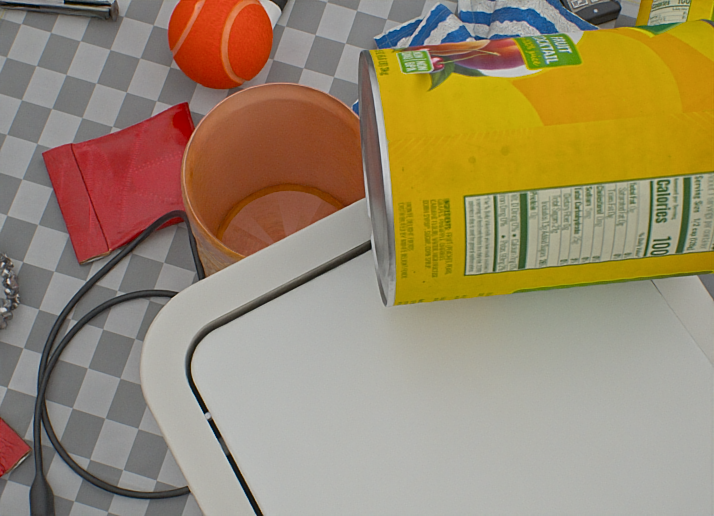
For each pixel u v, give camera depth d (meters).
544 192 0.340
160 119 0.790
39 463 0.724
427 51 0.358
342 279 0.406
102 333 0.757
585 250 0.350
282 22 0.825
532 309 0.398
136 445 0.736
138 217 0.770
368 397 0.388
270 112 0.672
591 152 0.340
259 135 0.696
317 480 0.377
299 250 0.406
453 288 0.359
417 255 0.345
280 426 0.386
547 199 0.341
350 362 0.393
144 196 0.771
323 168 0.735
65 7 0.814
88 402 0.744
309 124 0.684
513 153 0.338
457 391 0.387
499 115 0.340
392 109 0.340
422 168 0.337
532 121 0.340
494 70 0.348
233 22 0.754
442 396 0.387
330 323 0.400
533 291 0.400
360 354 0.394
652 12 0.766
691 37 0.356
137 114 0.802
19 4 0.818
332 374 0.392
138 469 0.732
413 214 0.339
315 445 0.382
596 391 0.384
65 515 0.723
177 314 0.399
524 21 0.772
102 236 0.769
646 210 0.344
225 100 0.645
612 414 0.381
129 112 0.803
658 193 0.343
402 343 0.395
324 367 0.393
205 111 0.804
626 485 0.371
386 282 0.373
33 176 0.788
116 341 0.756
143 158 0.777
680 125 0.341
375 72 0.349
